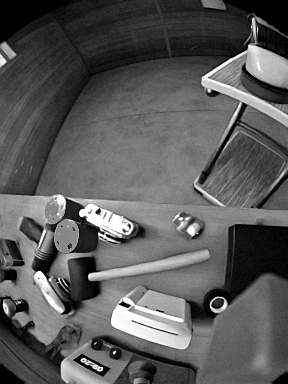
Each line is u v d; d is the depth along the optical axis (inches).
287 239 9.01
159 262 11.56
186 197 49.05
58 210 13.16
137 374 2.90
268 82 9.05
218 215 12.56
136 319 7.54
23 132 58.32
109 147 64.66
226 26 45.24
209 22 46.45
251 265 9.33
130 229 10.80
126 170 58.34
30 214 18.69
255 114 51.58
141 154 58.88
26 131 59.89
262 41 5.71
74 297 11.10
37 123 65.30
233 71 12.94
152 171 55.23
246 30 41.55
